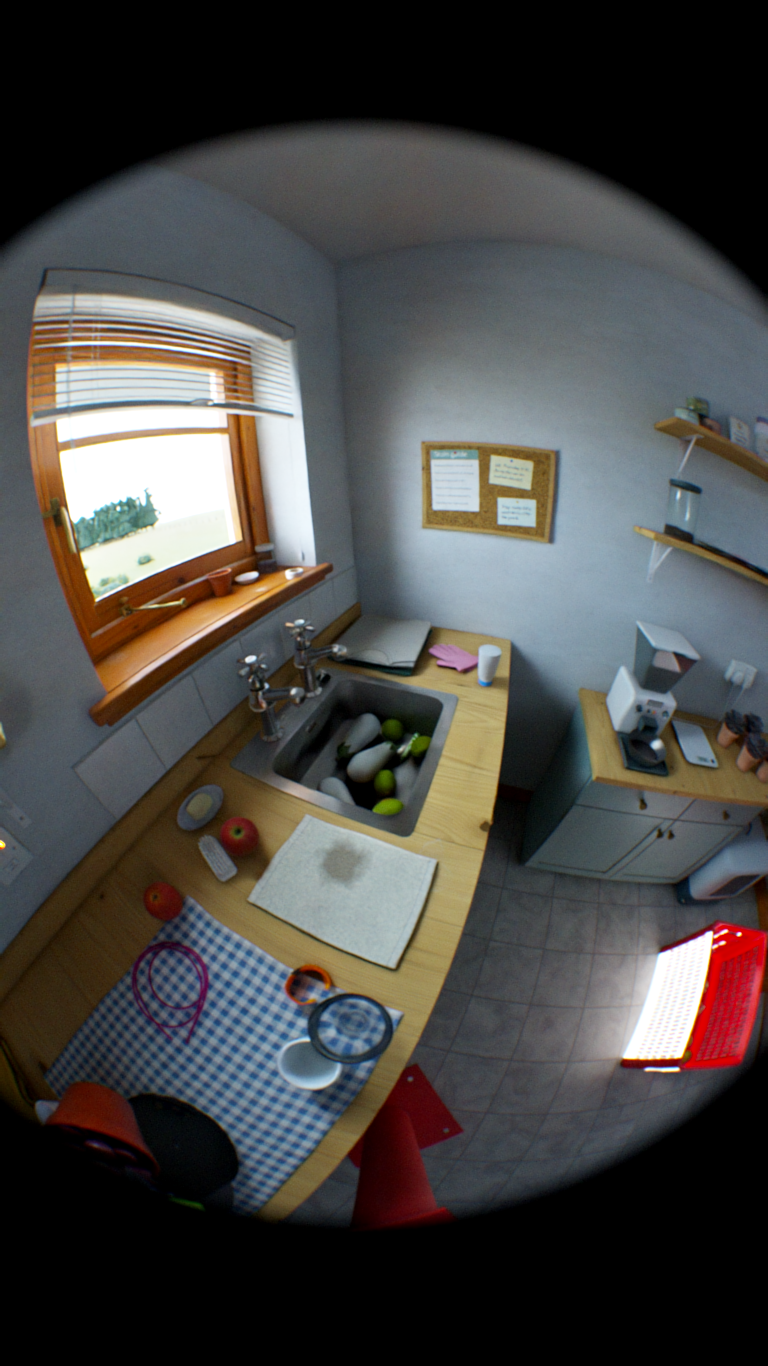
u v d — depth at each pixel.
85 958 0.250
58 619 0.323
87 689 0.388
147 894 0.341
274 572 0.918
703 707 0.765
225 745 0.699
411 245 0.343
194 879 0.426
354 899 0.406
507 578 0.956
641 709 0.705
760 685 0.561
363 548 1.123
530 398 0.600
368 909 0.391
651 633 0.669
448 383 0.672
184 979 0.274
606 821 0.791
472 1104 0.299
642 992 0.453
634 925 0.733
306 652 0.771
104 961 0.259
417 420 0.784
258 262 0.286
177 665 0.522
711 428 0.289
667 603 0.707
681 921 0.624
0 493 0.182
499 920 0.959
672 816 0.642
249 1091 0.136
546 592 0.916
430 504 0.918
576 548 0.793
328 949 0.341
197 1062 0.160
